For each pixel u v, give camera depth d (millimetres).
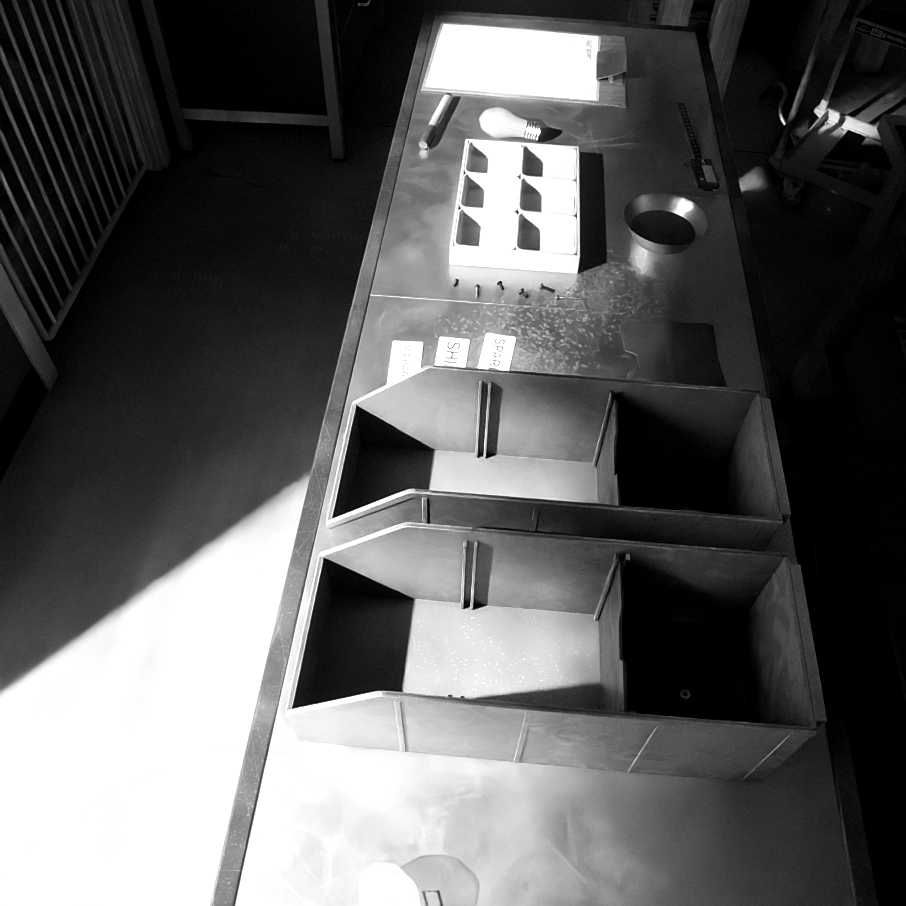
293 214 2616
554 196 1106
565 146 1139
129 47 2419
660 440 799
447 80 1289
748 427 749
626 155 1177
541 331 956
